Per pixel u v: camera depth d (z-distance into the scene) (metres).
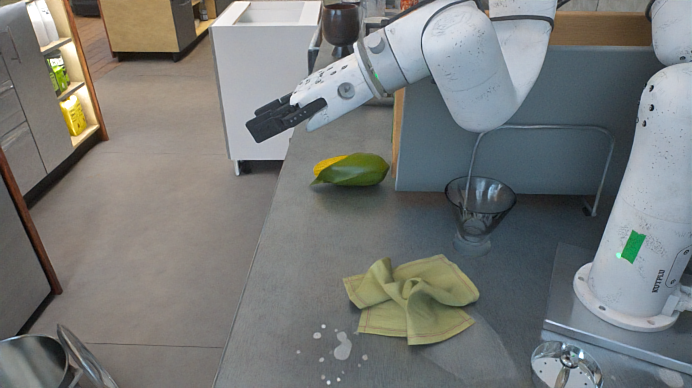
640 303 0.586
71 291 1.922
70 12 2.672
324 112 0.578
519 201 0.868
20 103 2.302
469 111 0.520
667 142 0.486
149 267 2.044
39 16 2.514
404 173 0.831
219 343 1.699
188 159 2.871
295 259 0.733
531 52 0.559
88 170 2.760
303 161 0.999
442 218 0.824
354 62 0.568
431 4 0.551
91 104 2.938
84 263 2.067
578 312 0.618
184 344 1.696
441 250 0.750
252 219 2.343
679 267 0.557
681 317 0.610
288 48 2.329
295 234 0.786
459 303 0.631
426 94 0.702
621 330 0.592
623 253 0.571
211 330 1.750
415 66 0.557
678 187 0.502
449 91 0.509
